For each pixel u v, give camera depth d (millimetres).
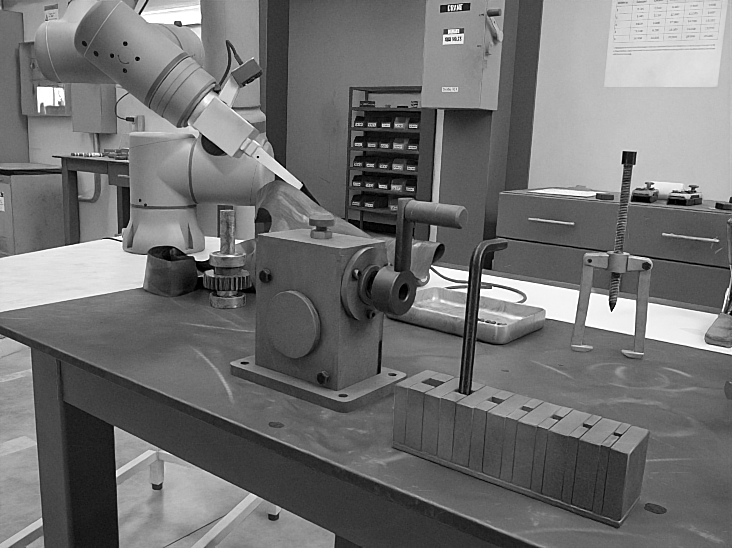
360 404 585
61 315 824
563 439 428
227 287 875
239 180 1597
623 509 414
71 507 824
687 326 889
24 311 834
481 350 757
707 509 439
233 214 881
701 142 2619
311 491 559
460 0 2555
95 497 849
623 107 2778
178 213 1641
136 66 977
